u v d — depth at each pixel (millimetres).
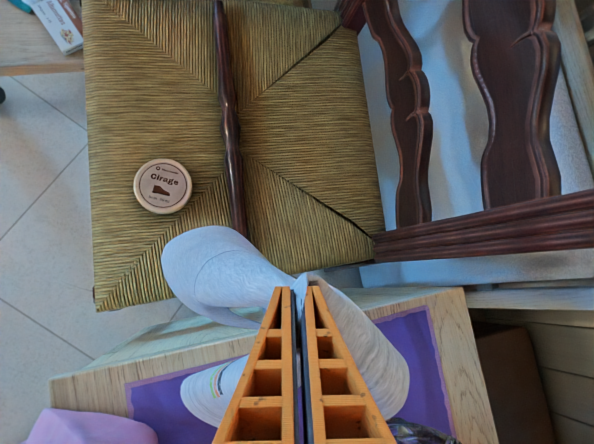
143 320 962
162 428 397
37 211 948
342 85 660
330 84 655
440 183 791
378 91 924
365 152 651
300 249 601
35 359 899
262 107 629
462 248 437
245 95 626
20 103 978
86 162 990
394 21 568
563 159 589
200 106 606
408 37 556
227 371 180
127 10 600
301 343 102
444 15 737
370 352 125
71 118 999
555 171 359
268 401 82
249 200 598
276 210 603
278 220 601
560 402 951
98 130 565
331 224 617
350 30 684
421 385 464
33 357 899
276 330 98
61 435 332
